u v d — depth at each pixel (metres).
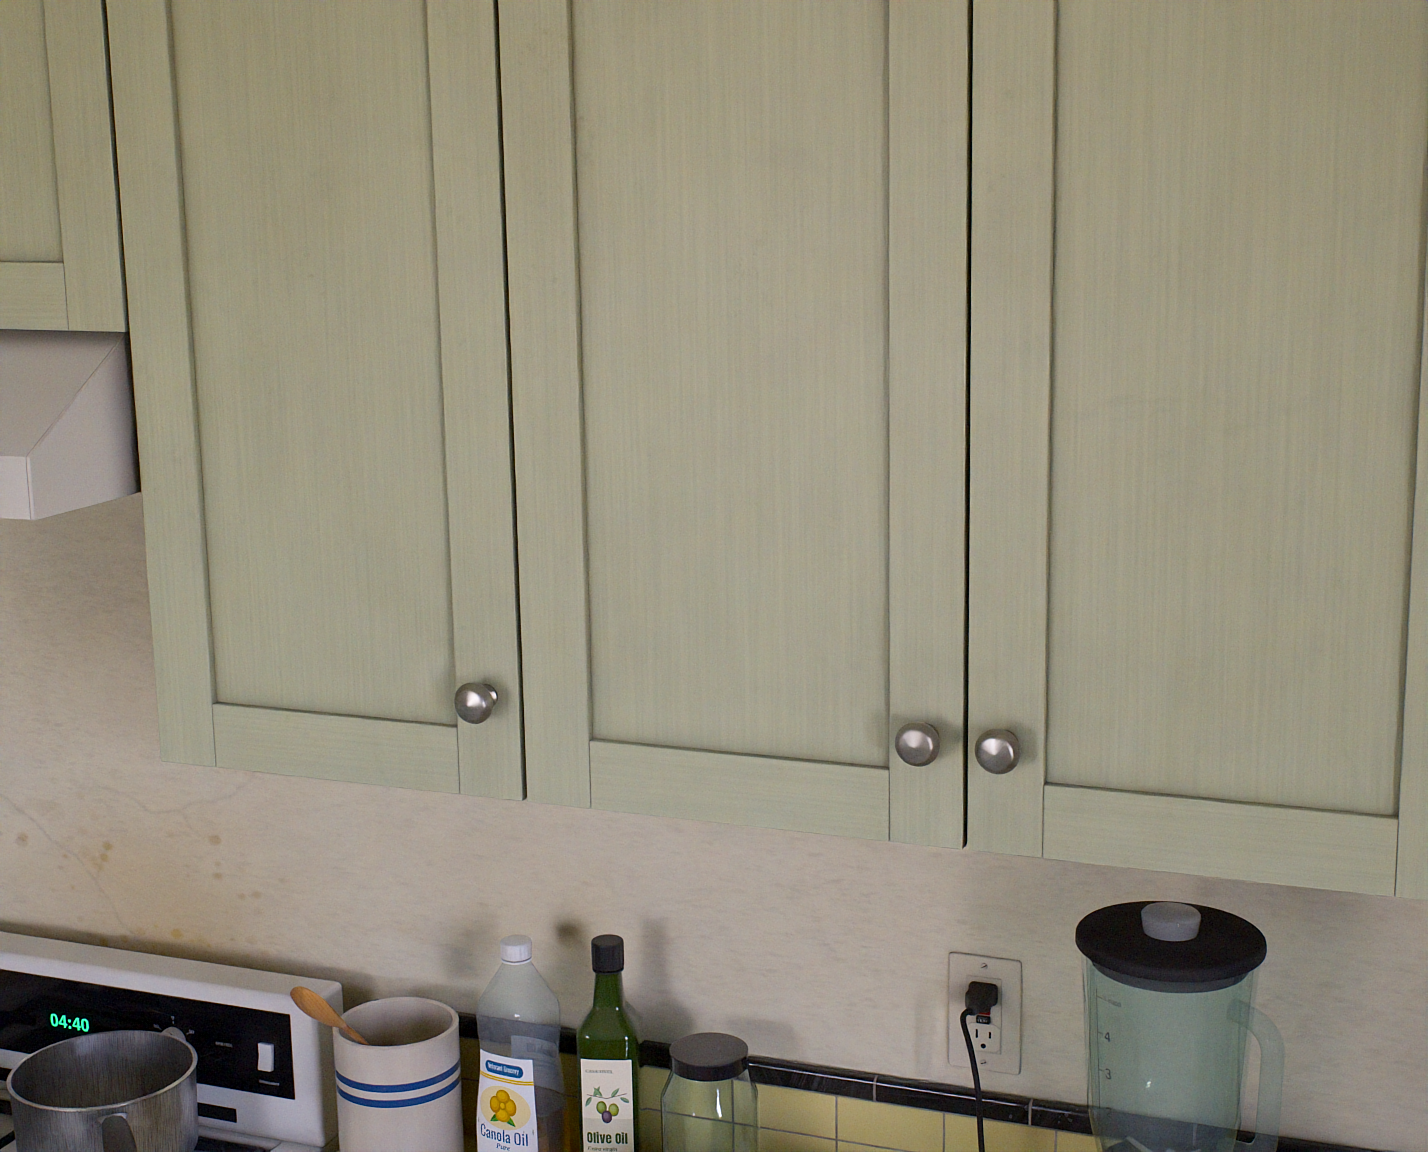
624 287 1.617
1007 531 1.535
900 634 1.580
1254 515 1.476
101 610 2.273
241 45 1.698
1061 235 1.487
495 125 1.621
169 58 1.717
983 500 1.537
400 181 1.669
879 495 1.574
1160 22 1.435
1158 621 1.515
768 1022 2.072
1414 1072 1.847
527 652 1.700
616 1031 2.021
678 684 1.665
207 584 1.808
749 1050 2.085
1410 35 1.379
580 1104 2.041
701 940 2.081
